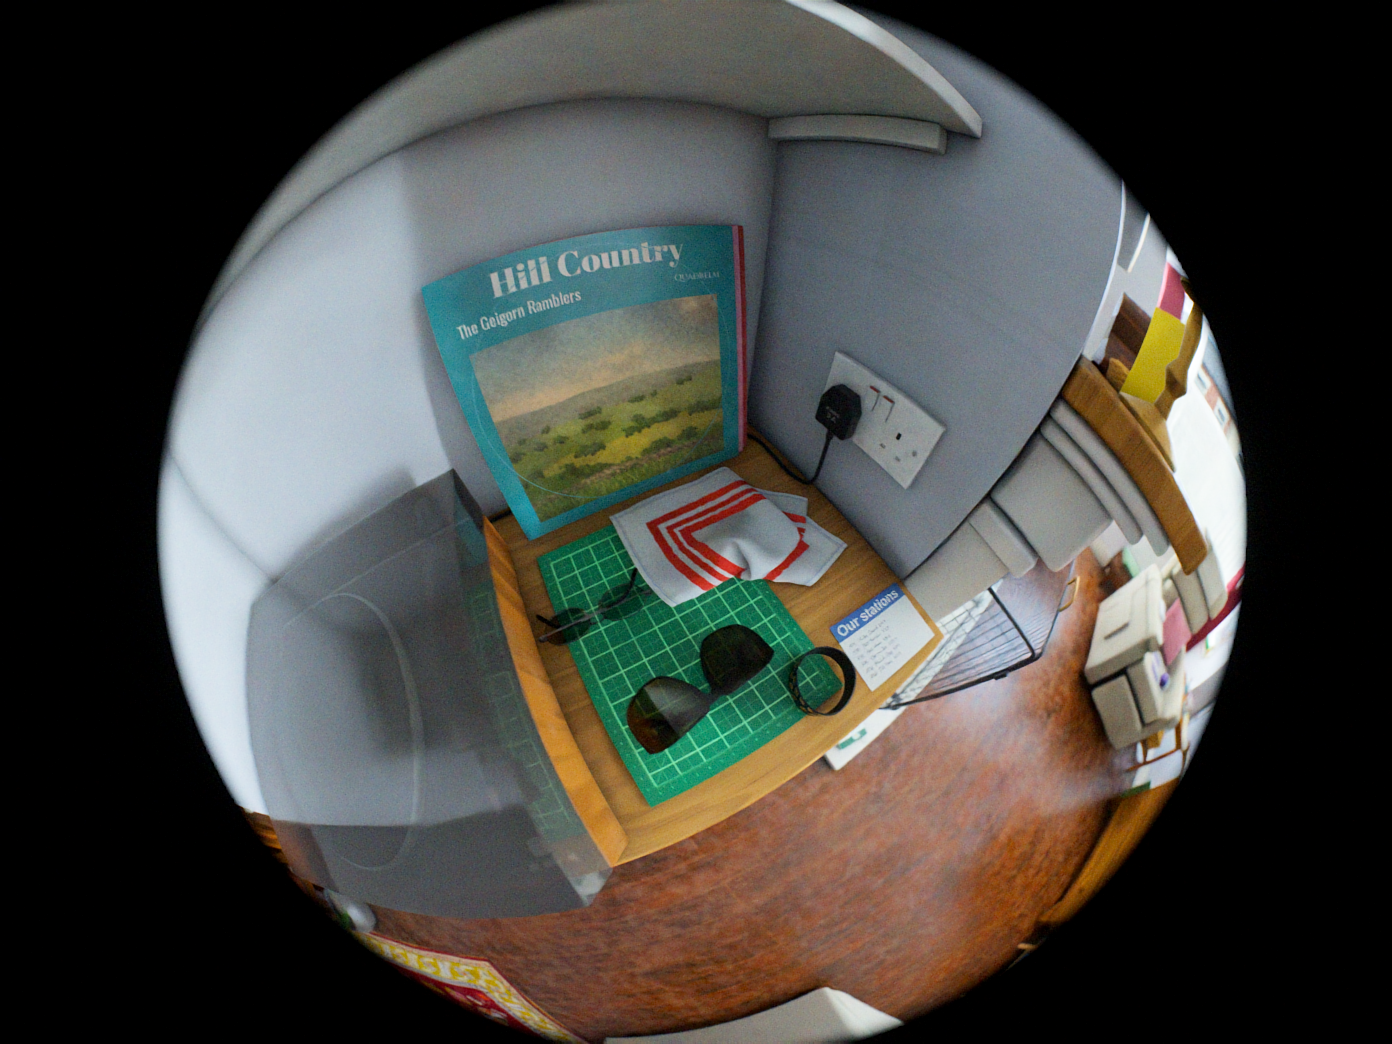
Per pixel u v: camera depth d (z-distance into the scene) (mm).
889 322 245
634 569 350
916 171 121
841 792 774
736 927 473
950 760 783
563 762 193
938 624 1082
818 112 120
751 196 251
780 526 388
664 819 214
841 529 409
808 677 296
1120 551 1043
